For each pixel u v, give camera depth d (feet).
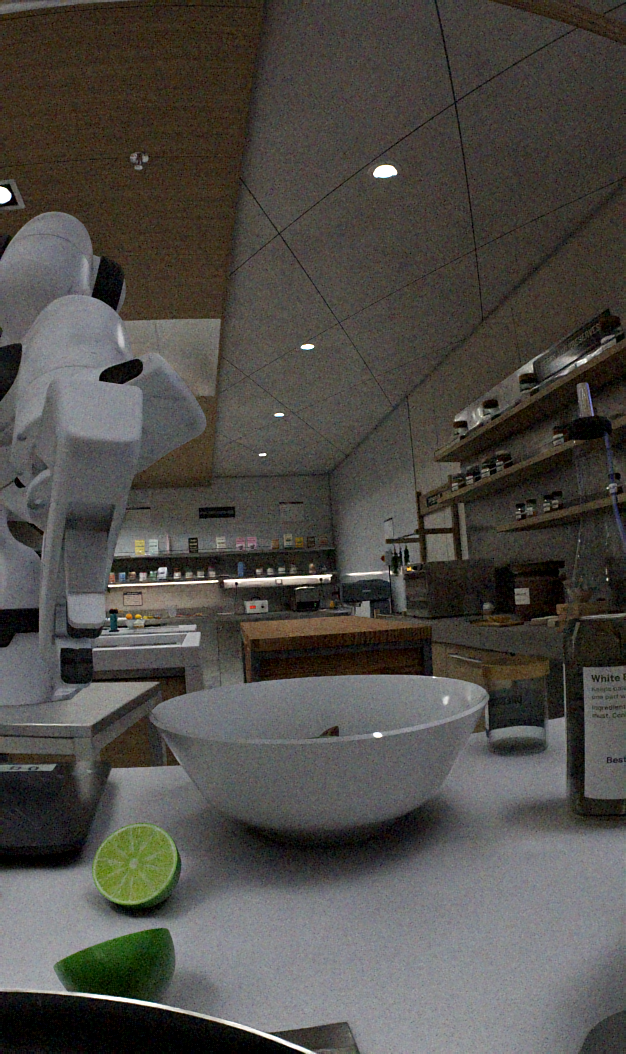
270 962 0.765
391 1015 0.617
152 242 6.982
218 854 1.189
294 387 14.007
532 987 0.631
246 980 0.717
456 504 12.421
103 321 1.388
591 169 6.103
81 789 1.471
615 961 0.645
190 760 1.166
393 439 16.386
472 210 7.156
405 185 6.635
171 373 1.160
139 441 0.877
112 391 0.937
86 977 0.580
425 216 7.315
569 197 6.733
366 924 0.868
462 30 4.158
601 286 7.174
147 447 1.273
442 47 4.393
